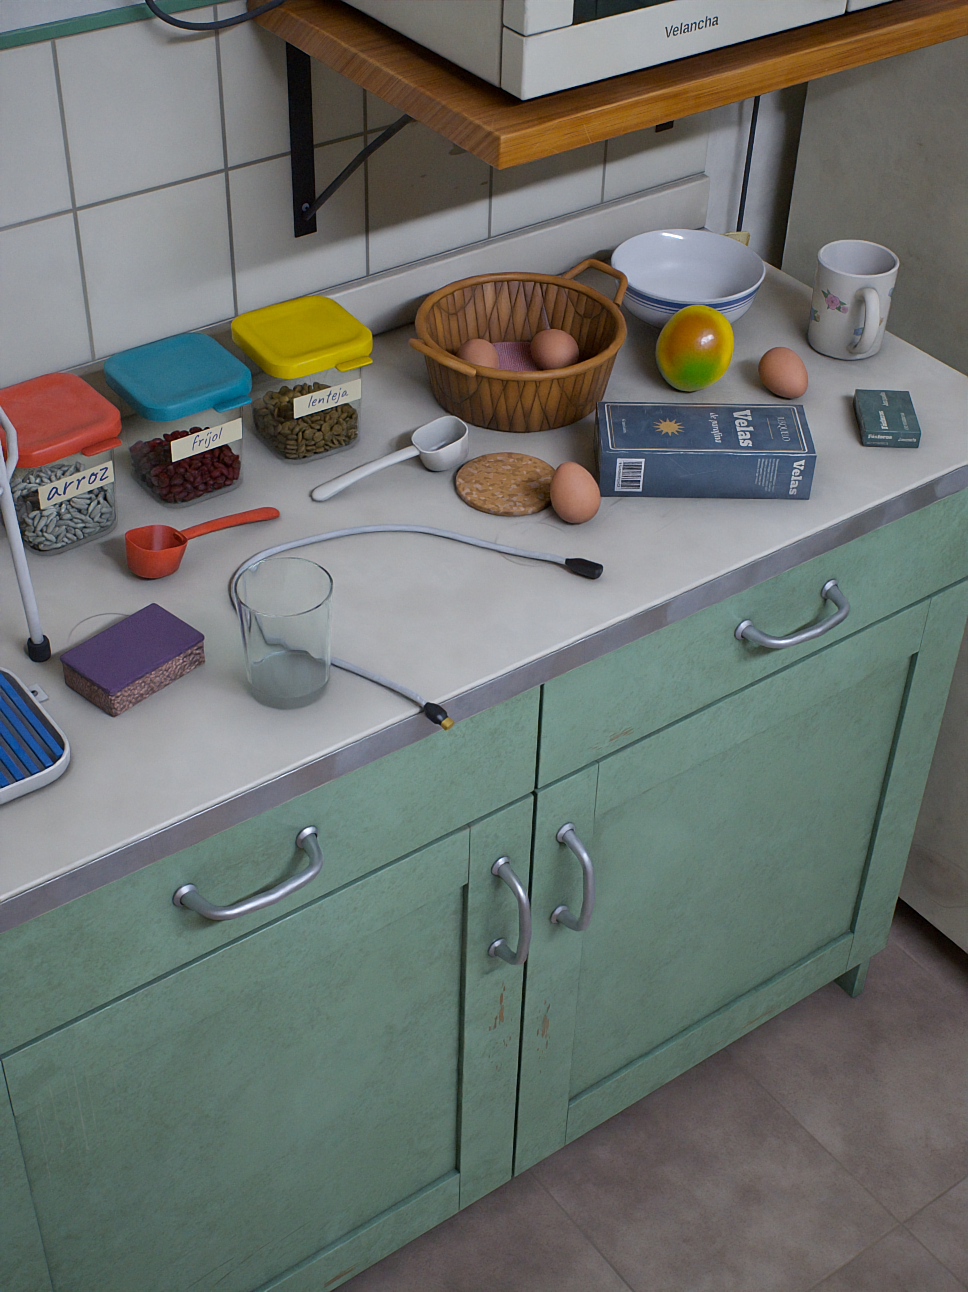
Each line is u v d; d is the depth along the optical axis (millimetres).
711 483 1608
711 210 2056
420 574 1520
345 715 1378
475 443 1679
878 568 1747
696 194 2002
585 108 1363
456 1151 1875
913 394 1768
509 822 1599
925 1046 2253
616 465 1595
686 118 1947
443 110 1368
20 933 1301
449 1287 1979
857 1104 2182
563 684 1538
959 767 2160
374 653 1437
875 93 1887
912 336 1969
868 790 2002
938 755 2184
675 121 1939
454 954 1674
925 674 1920
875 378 1790
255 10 1496
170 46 1534
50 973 1343
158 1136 1547
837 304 1778
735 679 1698
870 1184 2095
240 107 1607
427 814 1520
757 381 1780
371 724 1371
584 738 1600
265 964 1496
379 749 1382
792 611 1695
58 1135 1464
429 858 1556
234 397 1537
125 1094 1489
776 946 2071
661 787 1737
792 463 1596
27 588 1377
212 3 1534
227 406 1526
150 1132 1537
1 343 1589
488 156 1341
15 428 1474
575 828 1669
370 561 1532
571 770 1615
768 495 1617
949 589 1854
